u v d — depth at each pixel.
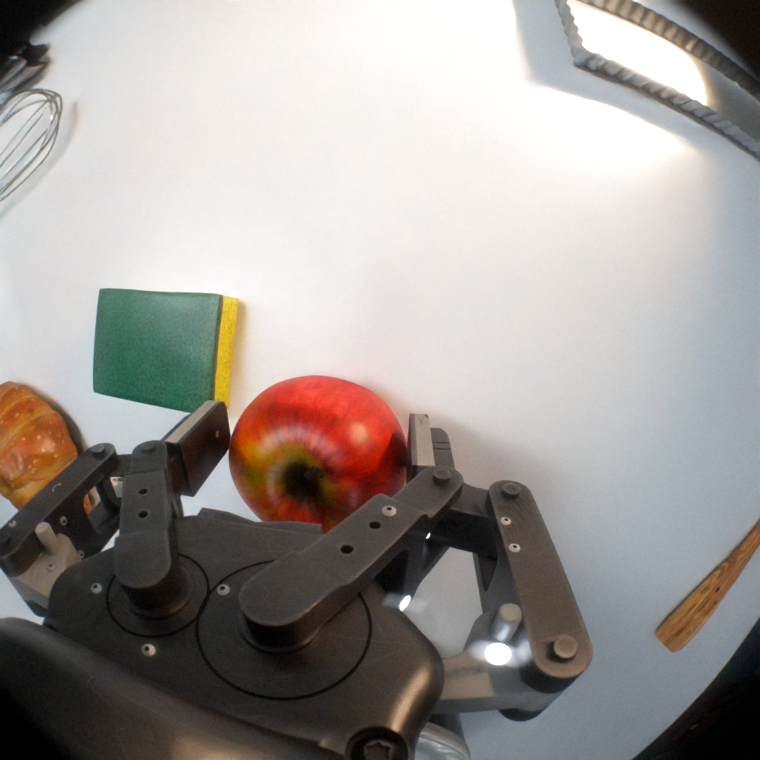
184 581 0.060
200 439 0.124
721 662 0.210
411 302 0.180
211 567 0.066
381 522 0.075
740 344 0.174
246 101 0.169
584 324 0.178
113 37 0.159
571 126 0.164
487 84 0.163
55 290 0.185
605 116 0.161
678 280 0.172
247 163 0.174
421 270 0.178
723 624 0.202
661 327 0.176
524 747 0.222
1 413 0.158
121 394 0.167
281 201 0.176
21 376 0.194
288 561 0.060
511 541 0.075
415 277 0.179
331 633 0.055
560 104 0.163
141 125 0.171
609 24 0.147
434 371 0.184
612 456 0.185
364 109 0.168
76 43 0.158
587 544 0.192
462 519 0.093
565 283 0.176
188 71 0.166
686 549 0.192
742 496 0.186
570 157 0.167
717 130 0.153
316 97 0.168
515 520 0.082
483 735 0.218
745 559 0.183
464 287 0.178
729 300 0.171
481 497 0.098
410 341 0.182
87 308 0.186
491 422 0.186
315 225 0.177
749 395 0.177
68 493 0.077
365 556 0.066
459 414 0.186
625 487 0.187
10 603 0.230
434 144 0.170
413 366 0.184
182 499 0.197
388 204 0.175
